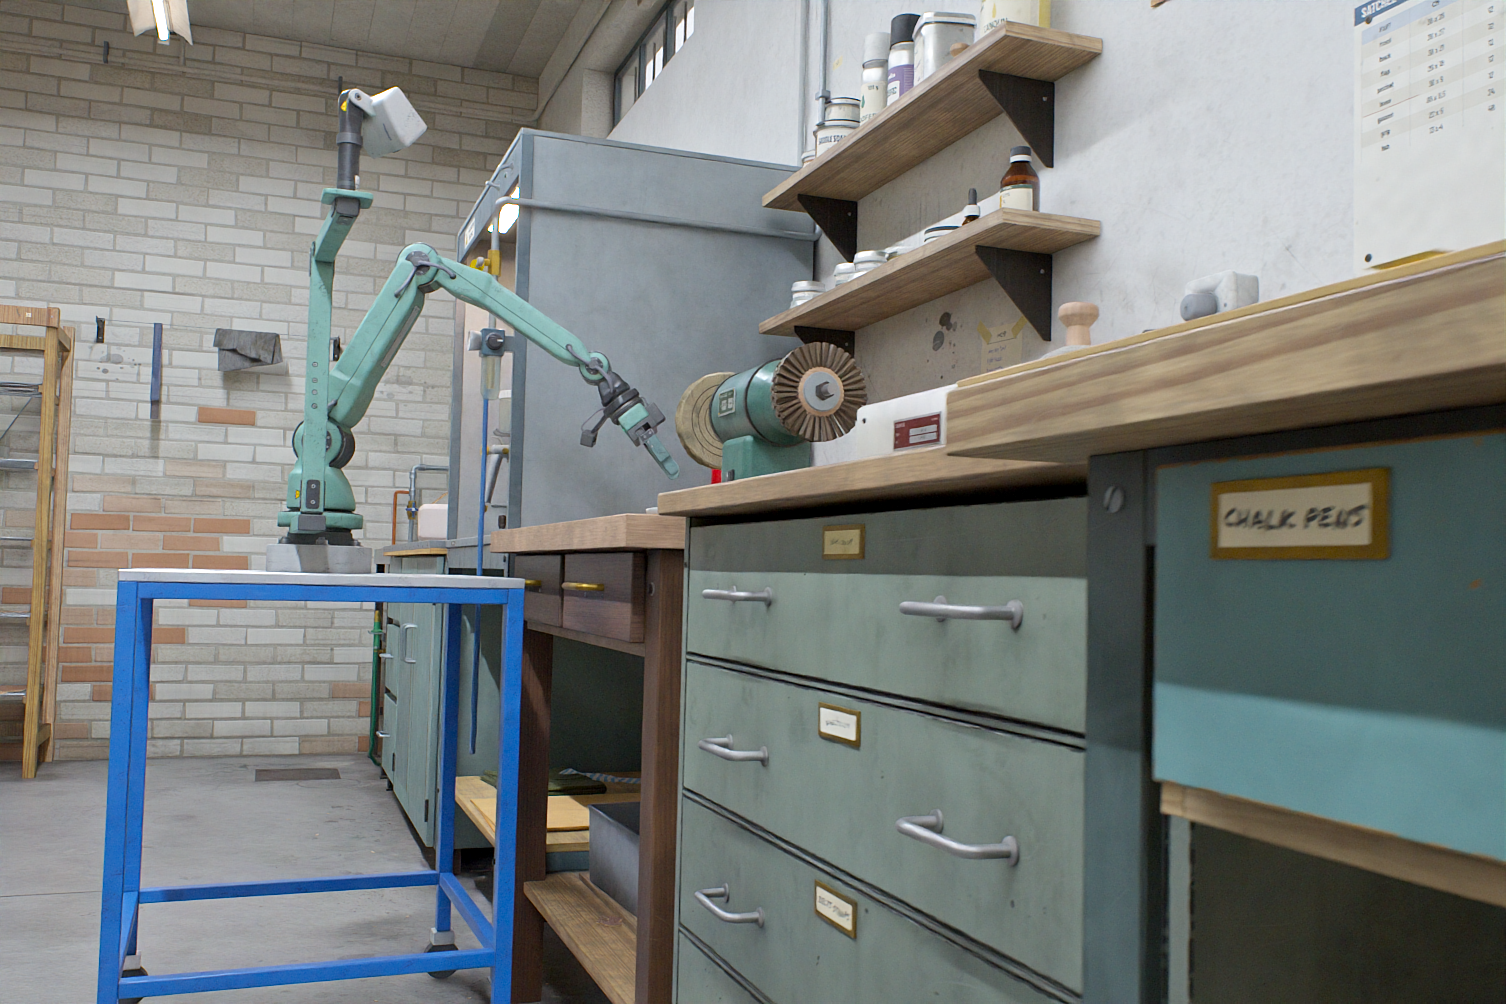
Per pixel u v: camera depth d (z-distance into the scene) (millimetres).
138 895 2322
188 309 5354
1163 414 449
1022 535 822
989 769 847
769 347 2726
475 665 2528
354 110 1741
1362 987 697
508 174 2701
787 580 1184
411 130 1763
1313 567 432
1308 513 432
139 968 2314
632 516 1566
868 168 2397
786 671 1178
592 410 2590
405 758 3858
